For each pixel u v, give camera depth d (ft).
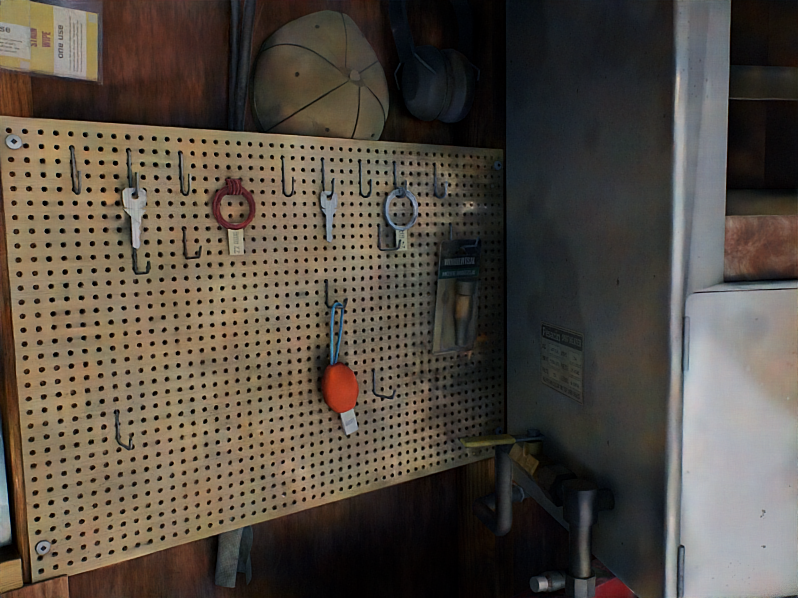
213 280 2.464
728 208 1.985
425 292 3.023
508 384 3.101
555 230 2.567
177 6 2.629
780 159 2.393
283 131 2.754
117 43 2.515
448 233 3.075
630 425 2.108
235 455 2.559
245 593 2.965
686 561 1.991
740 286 1.925
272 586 3.038
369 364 2.878
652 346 1.976
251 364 2.571
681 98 1.835
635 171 2.026
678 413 1.922
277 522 3.031
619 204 2.120
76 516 2.252
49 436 2.189
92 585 2.596
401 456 3.009
